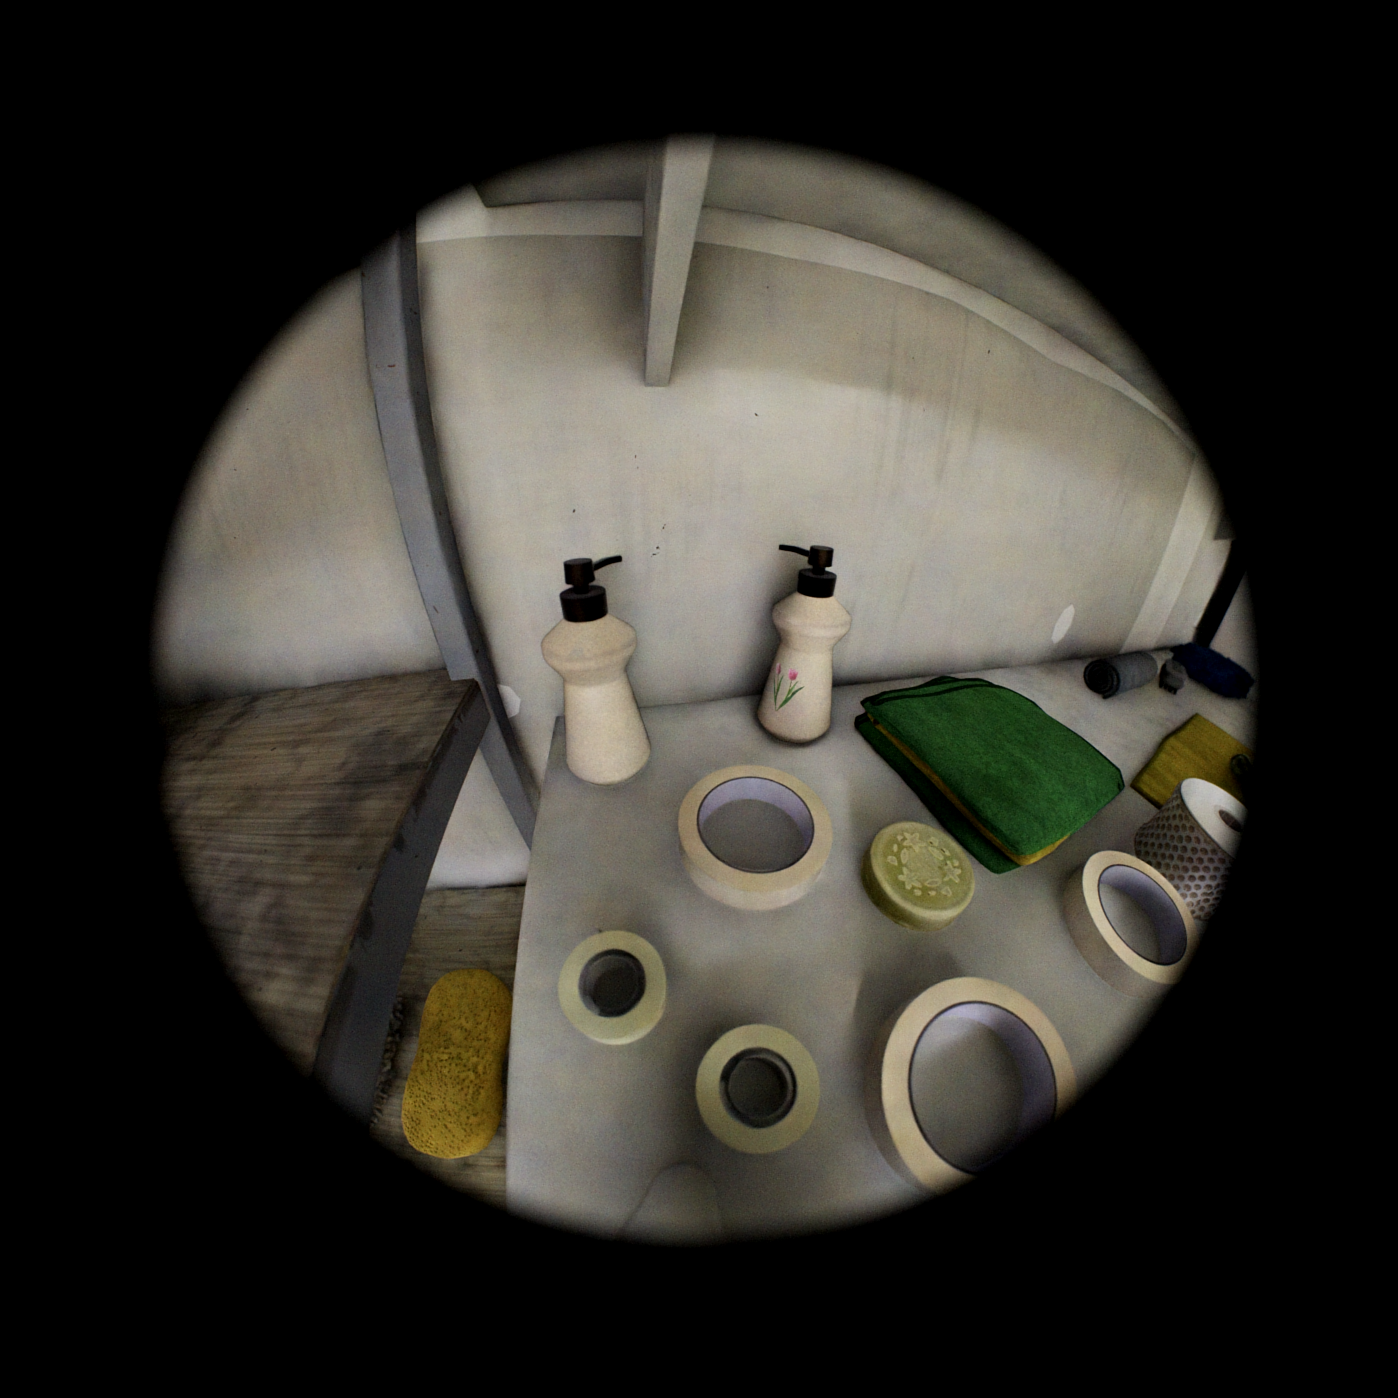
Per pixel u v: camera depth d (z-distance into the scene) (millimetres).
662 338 182
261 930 104
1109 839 224
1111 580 438
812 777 303
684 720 368
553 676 350
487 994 342
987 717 309
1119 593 459
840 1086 126
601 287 187
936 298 213
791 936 194
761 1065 137
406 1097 230
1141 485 347
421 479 208
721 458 272
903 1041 125
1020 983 152
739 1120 111
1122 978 128
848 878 224
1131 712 380
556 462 250
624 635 241
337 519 226
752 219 171
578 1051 140
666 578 320
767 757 324
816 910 207
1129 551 412
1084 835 231
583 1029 136
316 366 160
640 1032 141
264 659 262
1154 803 243
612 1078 131
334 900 127
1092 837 228
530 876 221
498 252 157
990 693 337
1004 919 187
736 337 222
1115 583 444
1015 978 156
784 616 282
